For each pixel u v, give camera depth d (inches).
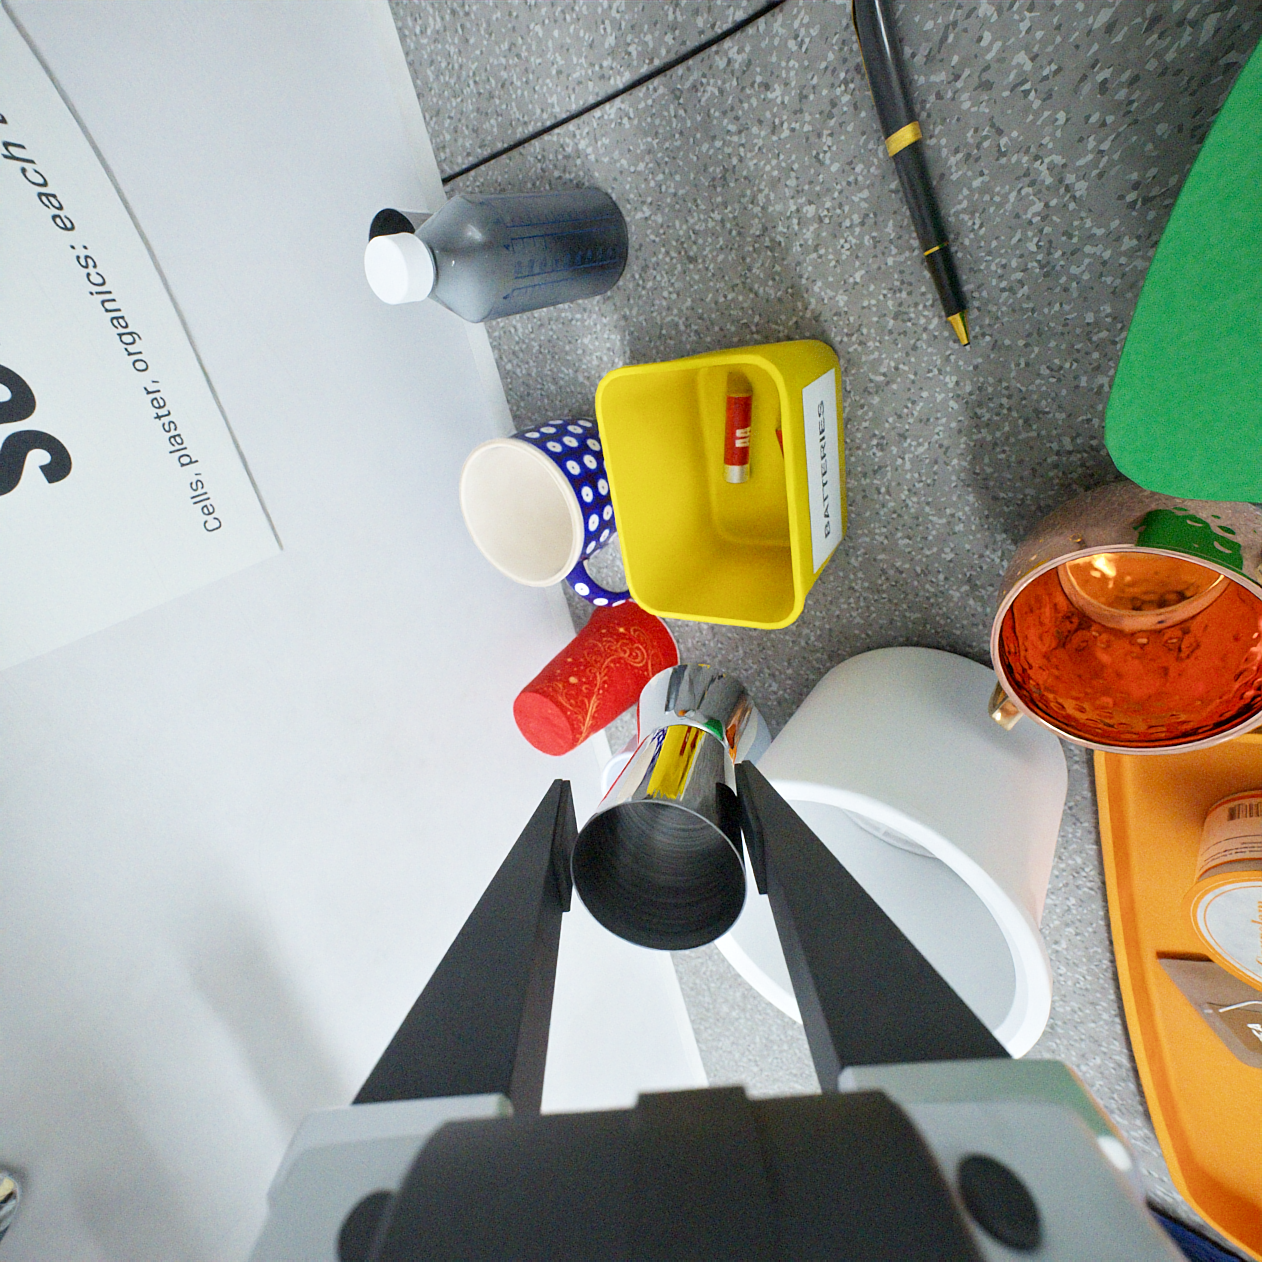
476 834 20.66
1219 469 7.72
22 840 12.68
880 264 13.84
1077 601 14.36
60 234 12.86
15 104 12.66
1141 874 16.17
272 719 15.96
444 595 19.49
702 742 8.18
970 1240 2.08
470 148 17.57
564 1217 2.21
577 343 18.29
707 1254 2.03
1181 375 7.55
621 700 19.50
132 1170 14.39
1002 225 12.59
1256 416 7.43
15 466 12.36
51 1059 13.28
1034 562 11.35
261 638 15.71
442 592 19.44
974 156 12.42
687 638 20.49
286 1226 3.11
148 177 13.90
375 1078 4.52
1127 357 7.70
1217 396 7.49
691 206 15.30
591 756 24.56
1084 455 13.37
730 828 6.86
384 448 17.93
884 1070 4.00
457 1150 2.51
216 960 15.20
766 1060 27.36
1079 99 11.61
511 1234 2.18
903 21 12.29
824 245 14.23
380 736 18.10
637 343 17.37
